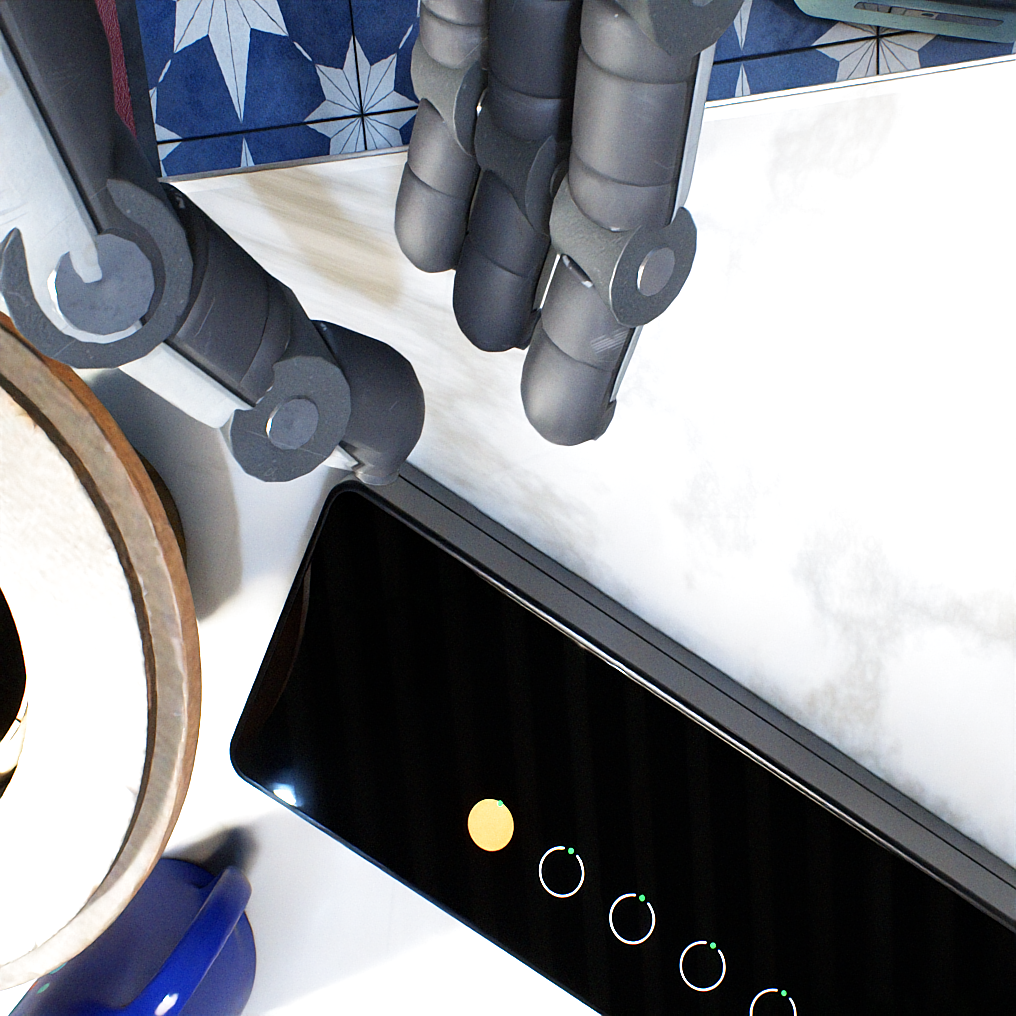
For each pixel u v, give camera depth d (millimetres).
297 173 367
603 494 379
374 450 149
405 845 355
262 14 1066
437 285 370
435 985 430
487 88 153
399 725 346
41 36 91
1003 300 350
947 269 350
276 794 356
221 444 391
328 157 365
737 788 337
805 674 385
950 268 350
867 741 388
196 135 1099
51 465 269
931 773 388
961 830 391
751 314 360
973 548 369
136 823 296
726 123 348
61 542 273
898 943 343
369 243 369
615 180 120
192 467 394
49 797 290
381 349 150
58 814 291
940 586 373
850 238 351
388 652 341
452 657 339
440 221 164
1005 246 347
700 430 370
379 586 336
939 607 374
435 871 356
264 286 127
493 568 335
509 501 383
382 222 367
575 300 132
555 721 339
